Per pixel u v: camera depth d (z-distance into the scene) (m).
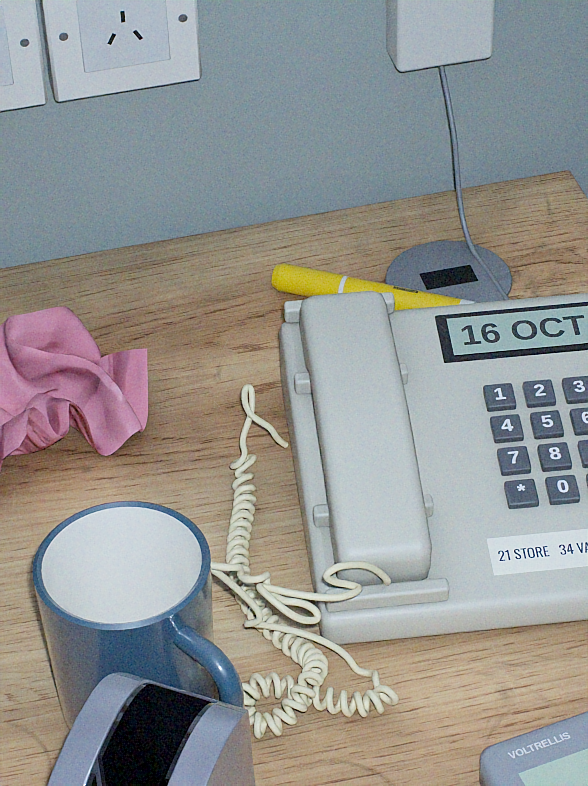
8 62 1.107
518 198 1.250
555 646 0.970
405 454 0.972
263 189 1.243
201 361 1.140
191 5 1.114
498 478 1.008
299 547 1.026
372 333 1.024
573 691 0.949
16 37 1.100
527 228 1.226
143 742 0.835
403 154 1.252
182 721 0.835
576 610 0.969
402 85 1.218
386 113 1.229
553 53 1.231
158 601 0.954
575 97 1.257
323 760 0.922
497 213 1.239
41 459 1.082
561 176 1.266
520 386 1.045
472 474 1.009
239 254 1.215
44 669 0.969
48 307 1.182
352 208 1.247
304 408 1.038
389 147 1.246
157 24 1.115
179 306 1.179
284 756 0.925
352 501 0.958
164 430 1.097
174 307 1.178
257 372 1.131
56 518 1.048
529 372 1.051
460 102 1.237
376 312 1.035
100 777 0.803
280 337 1.077
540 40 1.222
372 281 1.167
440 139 1.252
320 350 1.016
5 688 0.961
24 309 1.181
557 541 0.982
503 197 1.251
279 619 0.989
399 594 0.952
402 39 1.162
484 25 1.169
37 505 1.056
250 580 0.915
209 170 1.224
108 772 0.804
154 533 0.925
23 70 1.114
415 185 1.271
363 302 1.041
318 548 0.983
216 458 1.079
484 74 1.228
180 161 1.214
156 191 1.224
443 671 0.961
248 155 1.224
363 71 1.205
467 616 0.963
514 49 1.222
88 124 1.181
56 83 1.125
